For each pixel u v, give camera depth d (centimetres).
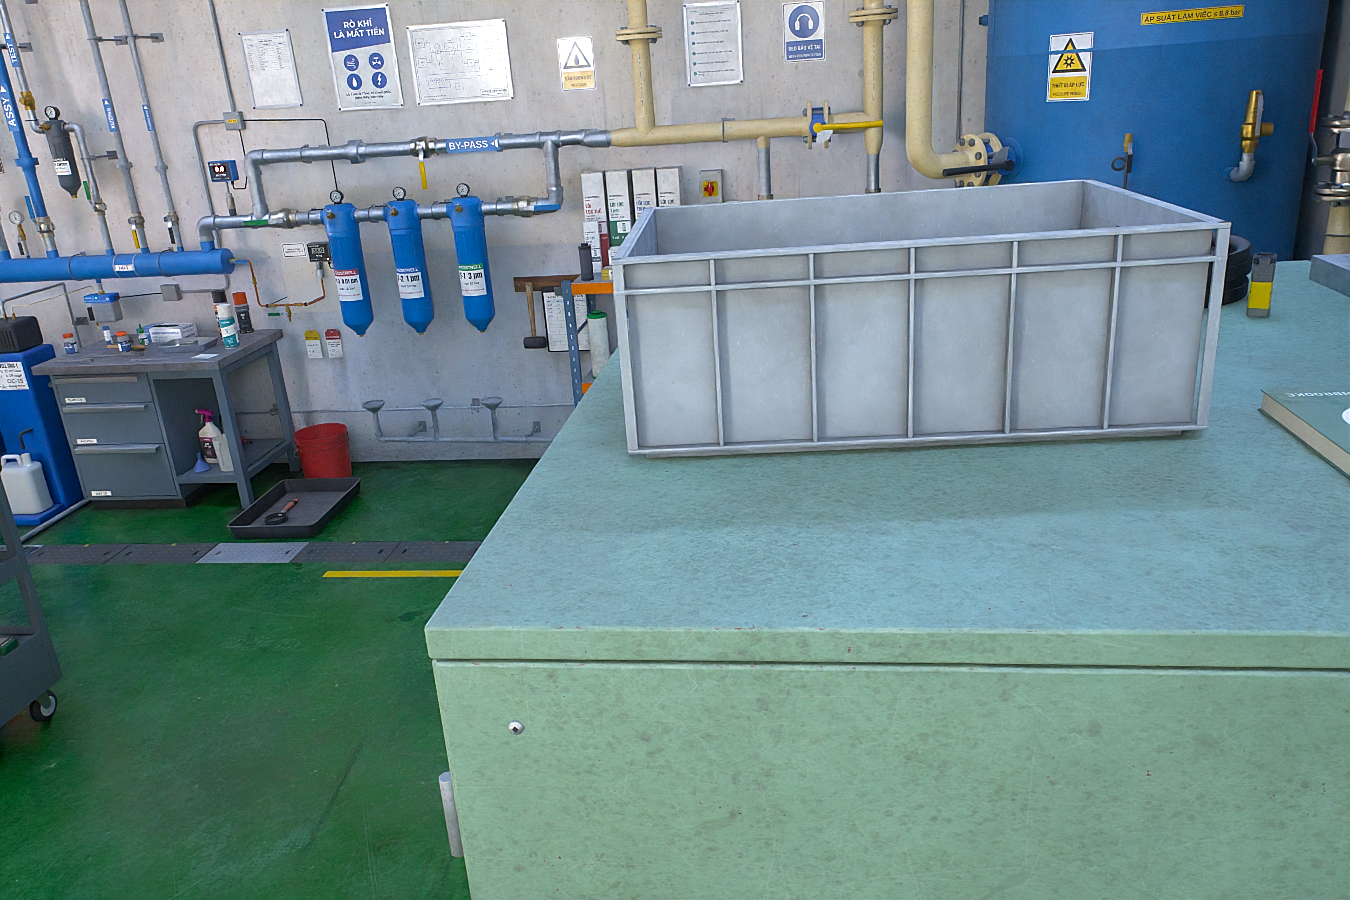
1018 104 367.4
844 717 61.0
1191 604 58.9
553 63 462.6
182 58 483.0
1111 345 80.2
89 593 417.2
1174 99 335.2
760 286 80.2
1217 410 88.7
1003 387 82.8
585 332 498.1
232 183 479.3
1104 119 344.8
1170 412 82.7
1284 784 58.8
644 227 96.4
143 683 349.0
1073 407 83.0
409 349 518.7
